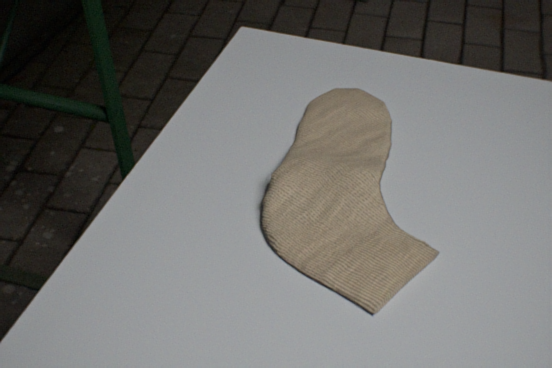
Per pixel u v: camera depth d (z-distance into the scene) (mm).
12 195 1744
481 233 595
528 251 581
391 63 760
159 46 2182
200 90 727
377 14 2309
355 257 565
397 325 532
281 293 552
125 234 593
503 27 2263
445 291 554
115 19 2286
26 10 2148
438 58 2141
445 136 679
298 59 764
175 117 698
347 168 607
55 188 1767
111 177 1794
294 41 788
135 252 580
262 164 652
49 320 534
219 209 613
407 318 536
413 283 559
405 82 737
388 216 595
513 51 2167
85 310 541
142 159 656
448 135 680
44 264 1597
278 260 574
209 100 716
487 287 556
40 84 2051
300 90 727
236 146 669
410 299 548
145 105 1985
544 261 574
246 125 689
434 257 573
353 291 545
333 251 570
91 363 509
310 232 584
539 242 588
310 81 738
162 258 576
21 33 2149
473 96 721
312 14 2310
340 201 596
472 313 539
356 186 598
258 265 571
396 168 648
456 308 543
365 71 750
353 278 552
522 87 732
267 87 731
